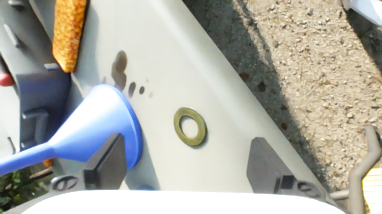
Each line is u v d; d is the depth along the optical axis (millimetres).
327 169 784
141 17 174
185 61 155
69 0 217
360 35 629
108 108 212
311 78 740
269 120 152
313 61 722
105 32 214
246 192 150
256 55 845
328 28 673
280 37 770
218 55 162
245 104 144
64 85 301
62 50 263
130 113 213
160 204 55
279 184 92
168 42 161
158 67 176
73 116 214
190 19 169
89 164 90
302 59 742
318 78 723
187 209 54
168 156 200
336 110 716
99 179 90
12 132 410
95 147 206
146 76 190
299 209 56
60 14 240
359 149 704
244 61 885
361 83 656
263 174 105
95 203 55
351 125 700
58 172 506
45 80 275
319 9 675
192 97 160
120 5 187
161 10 159
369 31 615
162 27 161
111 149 105
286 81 797
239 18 850
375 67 626
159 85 181
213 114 151
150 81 188
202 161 171
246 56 874
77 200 56
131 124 213
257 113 147
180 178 197
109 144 108
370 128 652
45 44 302
